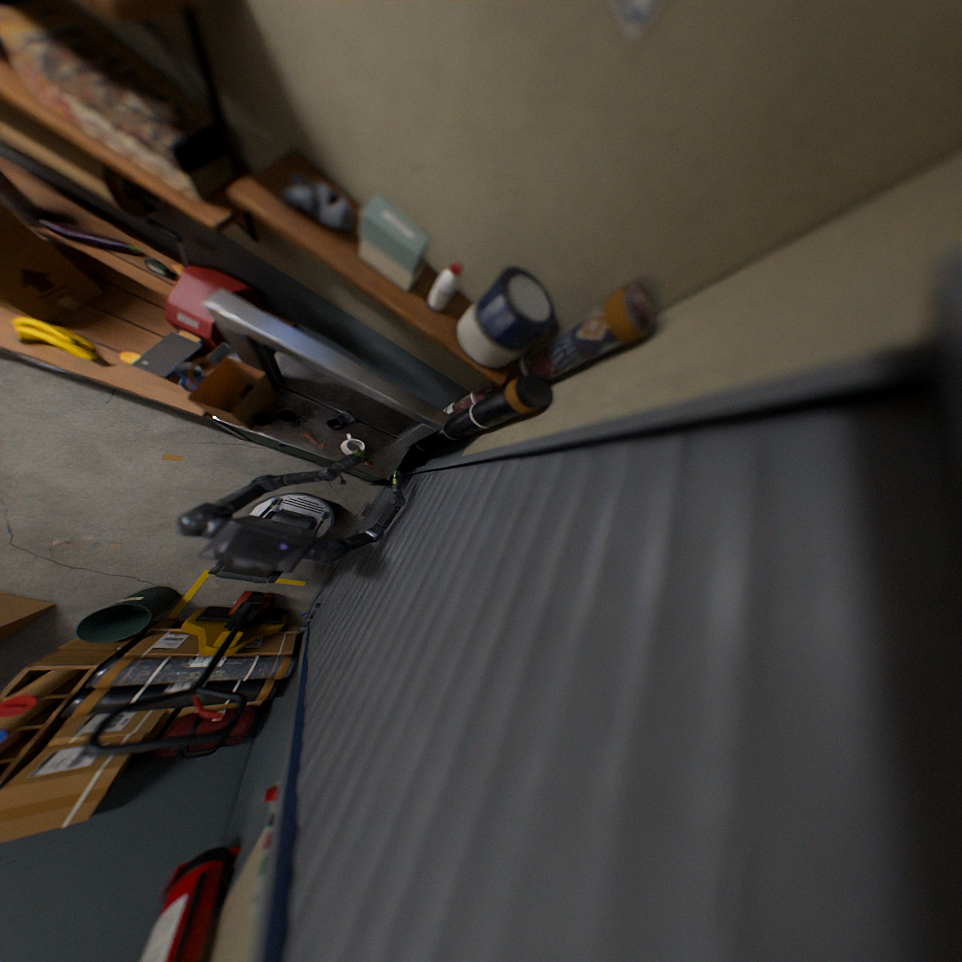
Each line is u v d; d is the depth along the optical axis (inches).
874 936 6.33
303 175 22.88
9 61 17.99
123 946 28.81
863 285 14.51
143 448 56.54
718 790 9.08
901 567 8.69
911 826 6.69
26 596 47.63
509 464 31.81
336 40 16.65
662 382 21.91
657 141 16.94
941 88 12.98
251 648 55.99
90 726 40.52
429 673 22.96
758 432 14.05
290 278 37.44
